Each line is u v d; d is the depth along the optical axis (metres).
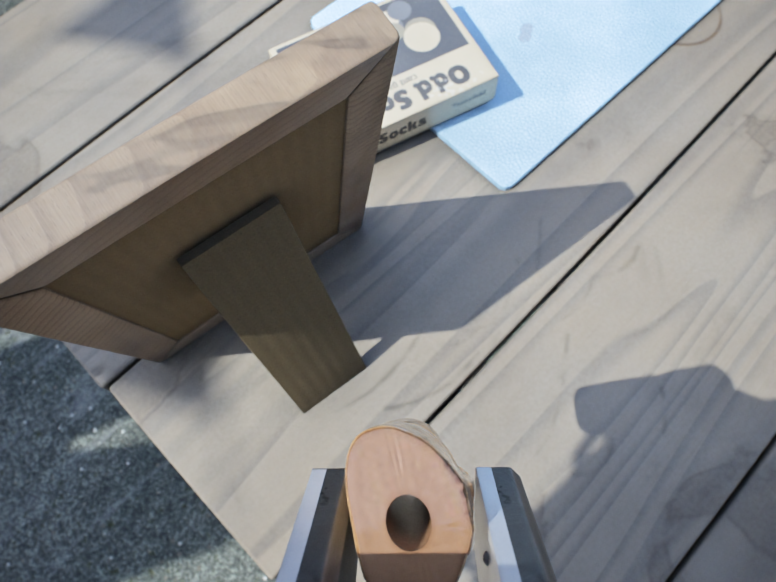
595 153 0.389
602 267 0.362
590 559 0.306
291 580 0.087
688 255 0.364
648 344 0.345
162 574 0.979
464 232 0.370
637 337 0.346
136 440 1.055
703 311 0.351
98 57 0.421
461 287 0.358
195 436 0.329
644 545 0.308
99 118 0.403
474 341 0.346
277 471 0.322
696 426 0.328
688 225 0.371
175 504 1.017
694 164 0.386
